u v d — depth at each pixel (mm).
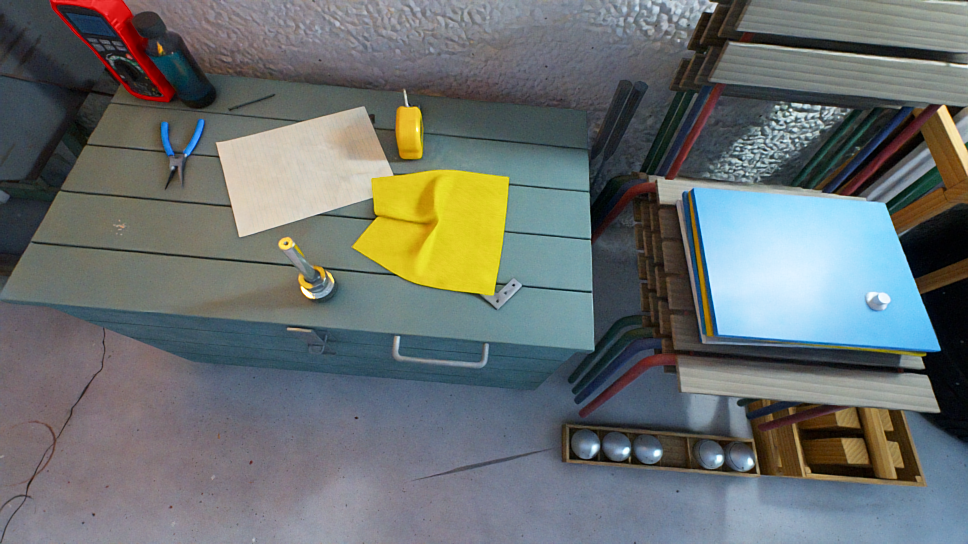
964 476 1139
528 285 697
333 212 731
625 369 1205
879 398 638
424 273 691
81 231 690
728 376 638
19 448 1041
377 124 813
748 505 1082
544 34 799
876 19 547
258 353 934
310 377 1147
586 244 733
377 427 1106
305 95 832
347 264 693
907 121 837
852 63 593
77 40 855
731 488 1096
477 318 669
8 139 748
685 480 1097
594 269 1326
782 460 1038
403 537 1011
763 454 1104
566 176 789
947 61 619
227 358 1016
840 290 643
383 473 1064
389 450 1086
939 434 1180
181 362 1144
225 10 802
